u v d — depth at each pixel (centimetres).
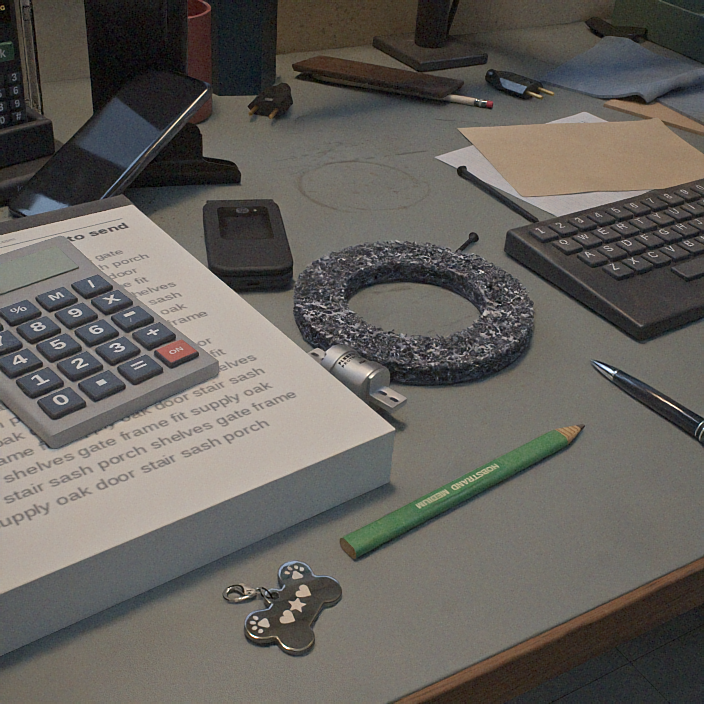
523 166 85.1
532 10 121.6
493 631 42.9
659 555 47.4
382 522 47.1
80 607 41.6
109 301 53.8
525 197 80.2
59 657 40.3
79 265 56.9
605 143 91.1
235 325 55.5
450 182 81.8
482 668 41.2
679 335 64.2
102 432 47.0
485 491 50.5
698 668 134.9
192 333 54.5
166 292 57.9
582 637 44.0
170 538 42.8
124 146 72.3
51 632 41.3
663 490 51.4
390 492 50.0
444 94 95.2
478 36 117.4
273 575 44.8
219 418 48.5
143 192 76.6
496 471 50.7
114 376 48.6
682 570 46.6
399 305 65.1
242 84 94.9
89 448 46.0
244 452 46.5
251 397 50.0
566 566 46.5
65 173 72.2
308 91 97.8
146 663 40.4
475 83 103.1
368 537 46.2
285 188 78.8
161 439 46.9
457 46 109.4
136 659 40.5
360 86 99.5
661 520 49.5
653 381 59.7
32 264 56.0
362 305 64.8
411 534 47.6
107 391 47.7
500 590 45.0
